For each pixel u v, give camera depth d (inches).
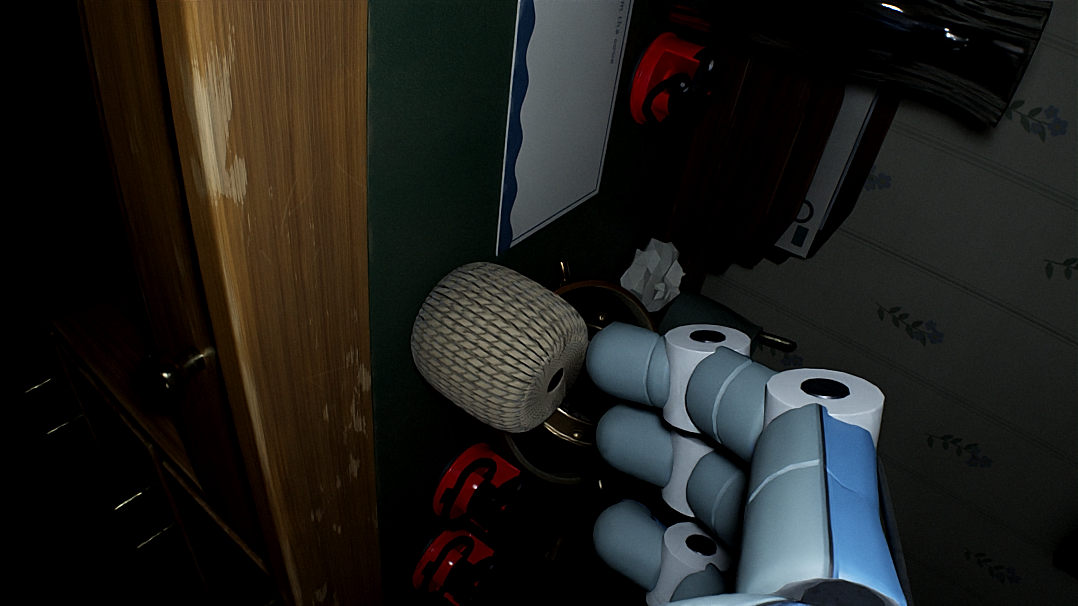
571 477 17.29
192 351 12.47
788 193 23.94
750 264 26.18
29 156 15.04
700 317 28.04
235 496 15.66
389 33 8.95
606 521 8.44
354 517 14.70
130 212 11.71
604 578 52.04
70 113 15.45
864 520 3.97
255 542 16.53
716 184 23.98
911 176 26.04
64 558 41.77
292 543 13.05
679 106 15.62
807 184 23.36
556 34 12.18
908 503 32.76
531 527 27.60
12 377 33.49
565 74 13.11
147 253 12.04
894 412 31.11
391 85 9.48
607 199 17.95
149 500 24.13
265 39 7.45
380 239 10.96
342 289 10.82
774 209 24.55
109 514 43.85
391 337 12.58
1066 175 22.45
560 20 12.06
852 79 21.87
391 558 17.29
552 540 31.27
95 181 16.91
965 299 26.82
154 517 24.86
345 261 10.56
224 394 12.71
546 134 13.63
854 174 24.85
